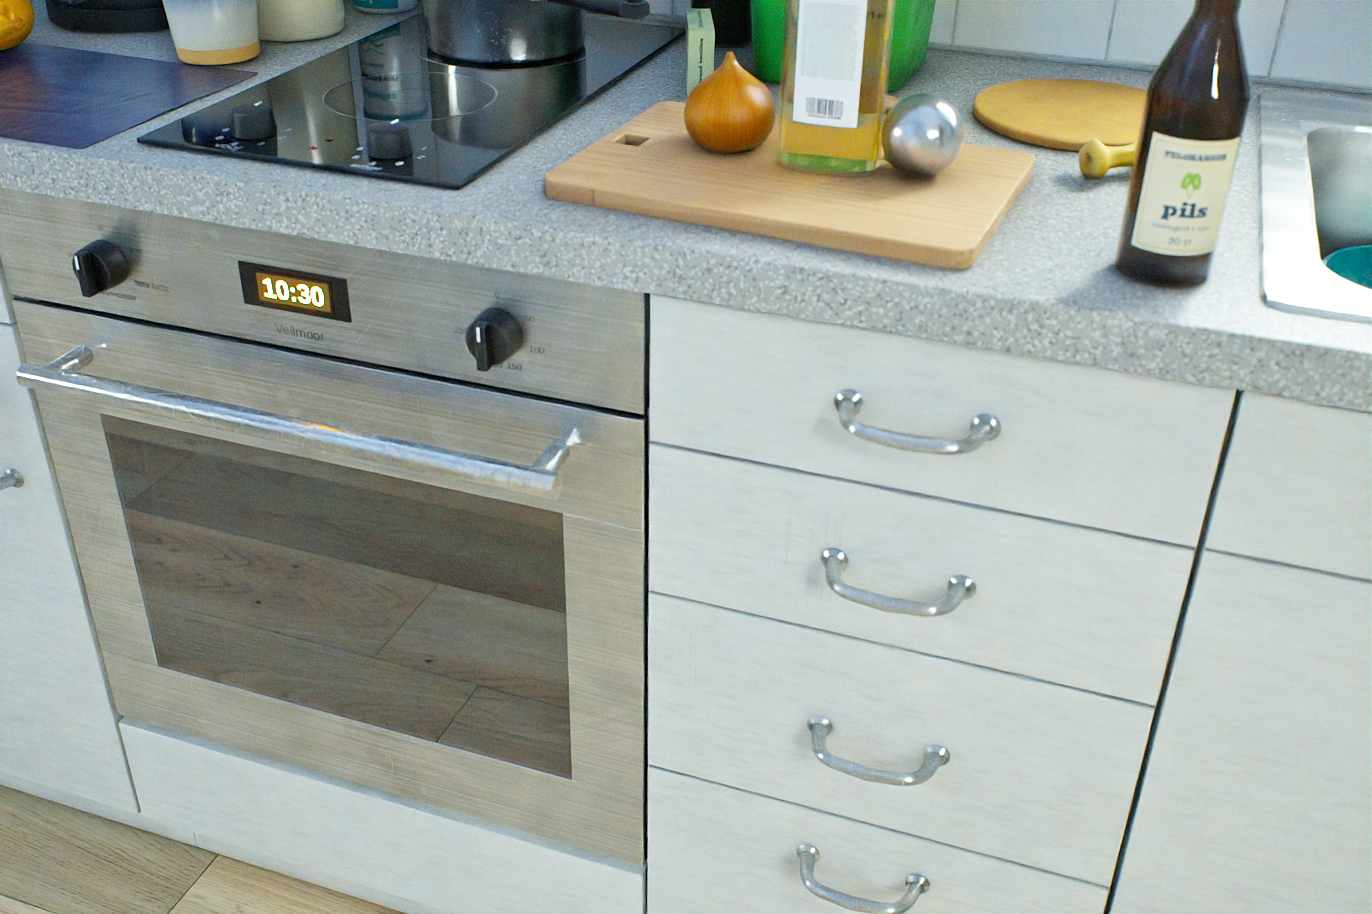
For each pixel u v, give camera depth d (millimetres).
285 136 1098
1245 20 1280
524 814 1300
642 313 988
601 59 1312
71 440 1262
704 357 985
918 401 944
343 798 1380
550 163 1069
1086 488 932
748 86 1022
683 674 1141
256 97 1188
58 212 1132
